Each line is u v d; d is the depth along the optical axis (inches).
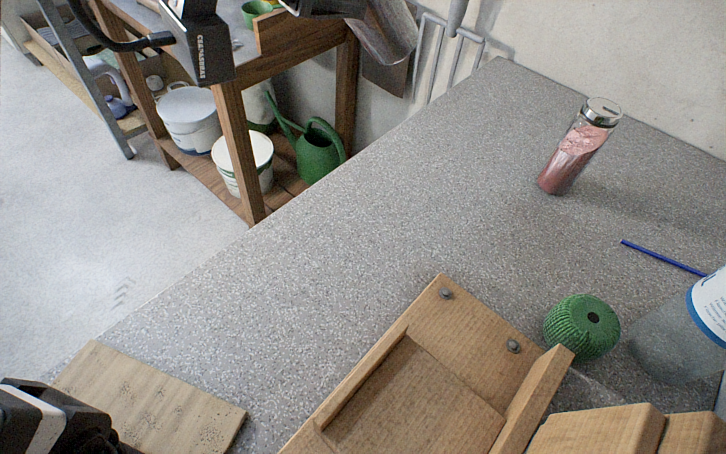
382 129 57.95
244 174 48.00
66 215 64.77
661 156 30.64
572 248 24.20
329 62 57.51
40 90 84.12
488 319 19.97
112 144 75.84
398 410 15.72
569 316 18.14
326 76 59.82
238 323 19.50
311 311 20.21
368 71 50.08
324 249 22.65
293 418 17.06
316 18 11.91
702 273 23.50
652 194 27.84
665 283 23.14
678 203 27.49
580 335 17.65
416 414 15.68
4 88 83.55
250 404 17.26
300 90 66.70
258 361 18.43
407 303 20.94
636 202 27.20
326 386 17.99
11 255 59.45
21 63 89.51
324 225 23.73
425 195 25.96
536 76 36.58
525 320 20.90
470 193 26.42
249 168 48.06
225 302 20.13
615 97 34.33
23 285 56.66
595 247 24.40
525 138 30.63
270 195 60.94
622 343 20.53
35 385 11.93
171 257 61.51
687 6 27.86
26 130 76.28
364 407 15.68
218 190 60.70
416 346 17.42
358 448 14.78
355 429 15.17
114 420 16.12
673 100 31.57
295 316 19.97
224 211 67.99
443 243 23.62
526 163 28.80
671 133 32.98
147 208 67.03
